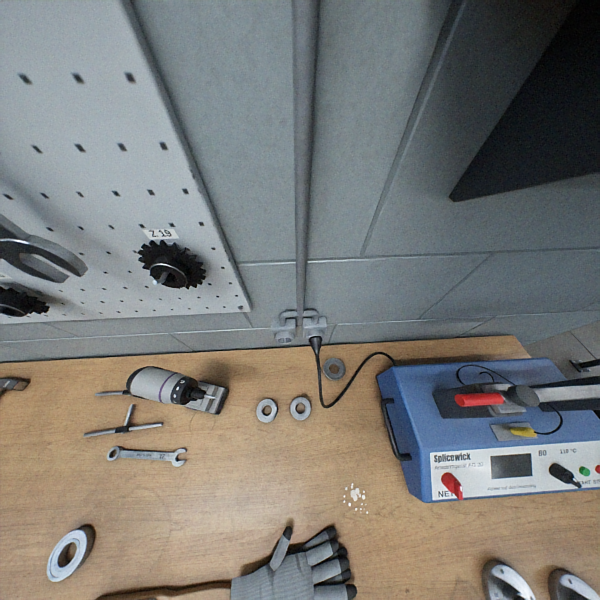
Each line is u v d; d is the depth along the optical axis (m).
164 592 0.357
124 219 0.219
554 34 0.138
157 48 0.133
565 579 0.362
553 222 0.280
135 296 0.344
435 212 0.255
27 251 0.192
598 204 0.258
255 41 0.133
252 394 0.560
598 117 0.120
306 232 0.244
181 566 0.382
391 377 0.479
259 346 0.649
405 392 0.437
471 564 0.382
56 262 0.205
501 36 0.137
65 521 0.417
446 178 0.219
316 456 0.479
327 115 0.168
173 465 0.463
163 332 0.520
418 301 0.452
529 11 0.129
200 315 0.450
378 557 0.387
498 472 0.382
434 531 0.407
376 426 0.514
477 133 0.185
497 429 0.395
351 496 0.438
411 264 0.340
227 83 0.149
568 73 0.132
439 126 0.179
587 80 0.124
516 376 0.456
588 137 0.124
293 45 0.125
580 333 1.608
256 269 0.328
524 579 0.371
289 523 0.414
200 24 0.126
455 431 0.395
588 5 0.122
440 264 0.344
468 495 0.379
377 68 0.147
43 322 0.440
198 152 0.185
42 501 0.435
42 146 0.161
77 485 0.450
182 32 0.129
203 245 0.257
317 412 0.533
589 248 0.333
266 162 0.195
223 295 0.357
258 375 0.591
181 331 0.521
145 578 0.374
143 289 0.328
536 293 0.451
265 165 0.197
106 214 0.213
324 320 0.475
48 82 0.132
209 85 0.149
